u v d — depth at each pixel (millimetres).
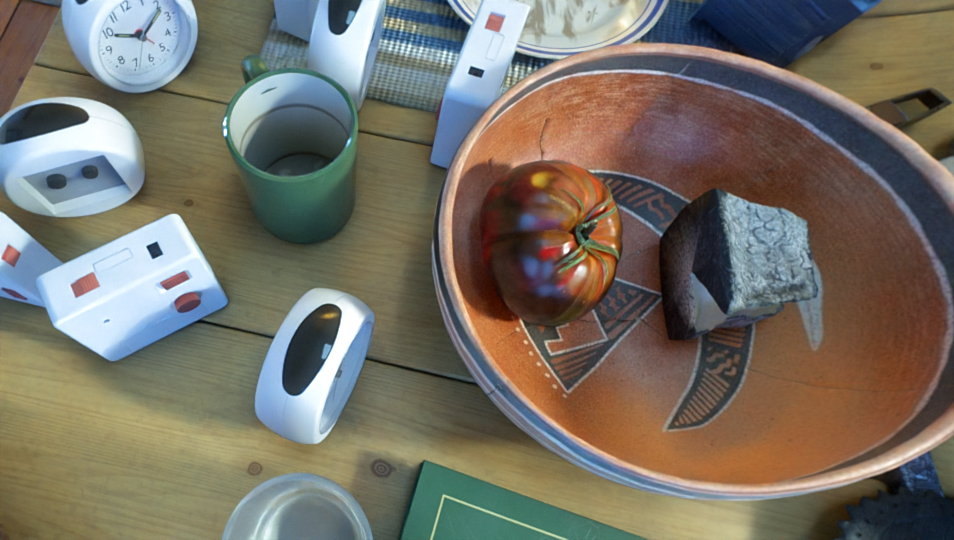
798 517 374
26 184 388
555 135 406
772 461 320
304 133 426
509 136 389
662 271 408
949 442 391
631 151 416
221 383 399
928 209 334
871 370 335
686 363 389
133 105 472
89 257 333
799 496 378
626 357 395
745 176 397
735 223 340
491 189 359
